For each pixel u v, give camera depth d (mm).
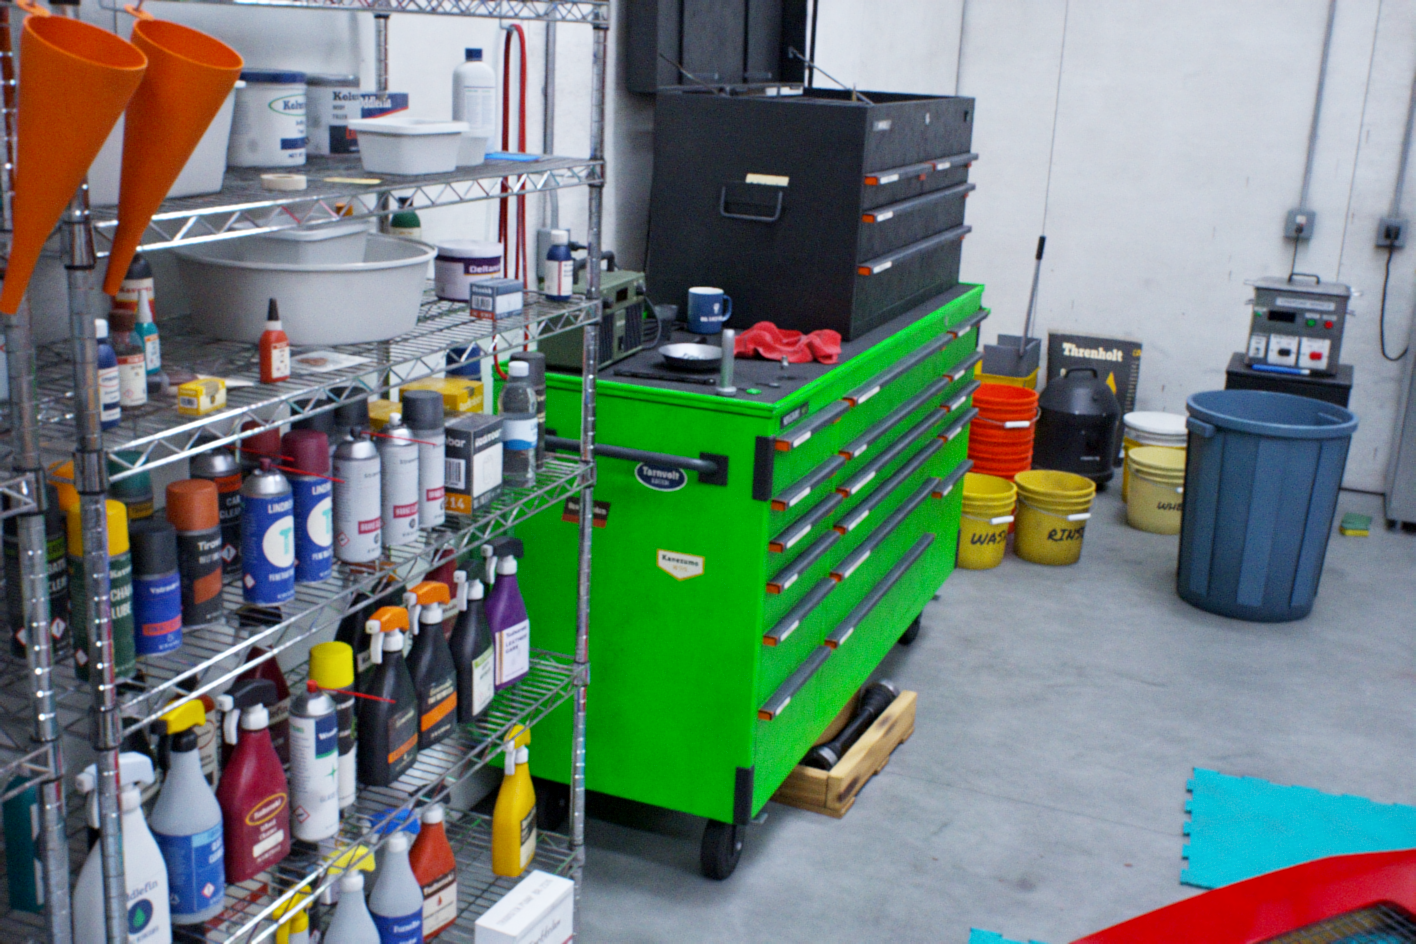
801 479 3174
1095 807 3749
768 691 3189
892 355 3729
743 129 3609
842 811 3629
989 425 5675
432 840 2604
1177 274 6706
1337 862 3308
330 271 2134
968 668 4548
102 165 1673
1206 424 4948
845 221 3567
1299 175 6436
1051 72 6714
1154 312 6778
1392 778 3981
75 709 1701
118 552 1733
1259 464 4877
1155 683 4507
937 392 4102
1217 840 3599
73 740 2341
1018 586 5262
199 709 1965
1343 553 5794
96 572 1653
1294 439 4836
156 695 2502
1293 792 3855
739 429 2983
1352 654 4805
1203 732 4196
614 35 3684
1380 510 6381
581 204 3651
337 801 2215
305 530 2078
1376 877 3290
